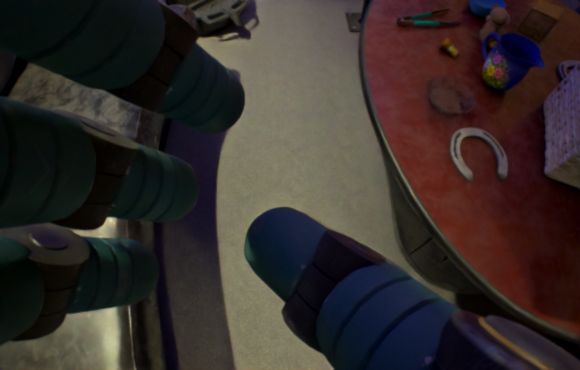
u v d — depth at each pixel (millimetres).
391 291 74
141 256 111
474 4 825
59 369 539
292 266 100
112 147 77
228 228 1124
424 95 708
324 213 1143
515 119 676
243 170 1229
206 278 1045
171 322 979
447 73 742
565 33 825
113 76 66
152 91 79
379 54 771
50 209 63
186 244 1099
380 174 1210
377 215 1135
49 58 52
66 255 82
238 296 1017
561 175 578
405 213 959
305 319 90
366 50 778
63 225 74
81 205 73
